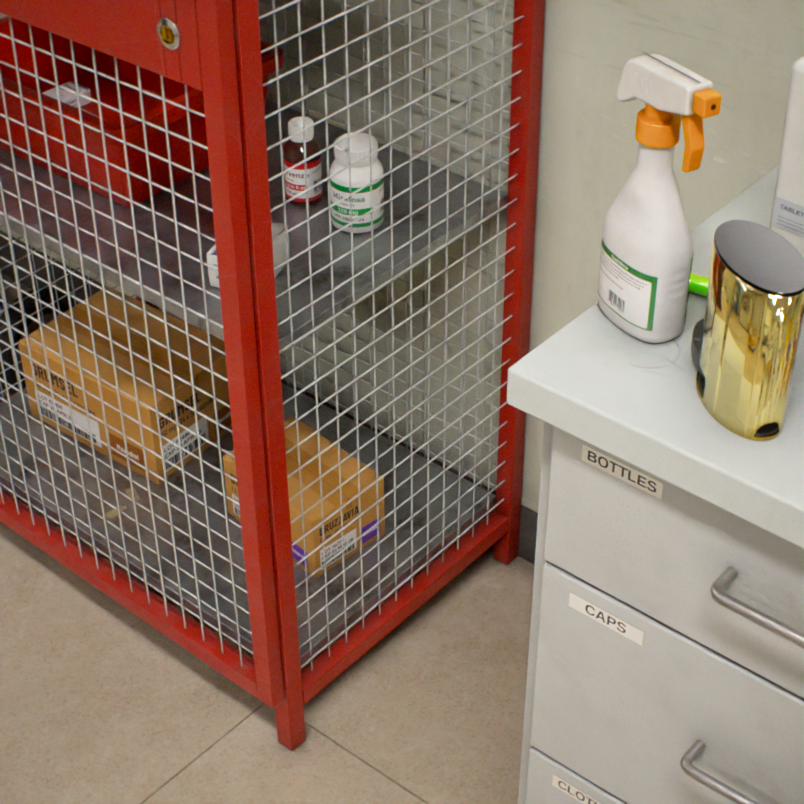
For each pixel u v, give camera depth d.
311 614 2.093
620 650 1.312
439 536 2.213
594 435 1.176
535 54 1.844
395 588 2.122
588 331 1.243
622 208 1.195
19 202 1.822
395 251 1.802
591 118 1.862
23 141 2.038
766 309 1.064
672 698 1.297
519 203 1.965
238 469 1.759
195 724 2.098
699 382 1.180
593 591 1.300
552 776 1.469
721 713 1.264
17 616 2.262
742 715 1.248
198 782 2.018
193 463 2.348
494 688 2.144
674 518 1.193
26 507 2.305
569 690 1.387
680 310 1.213
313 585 2.138
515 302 2.056
